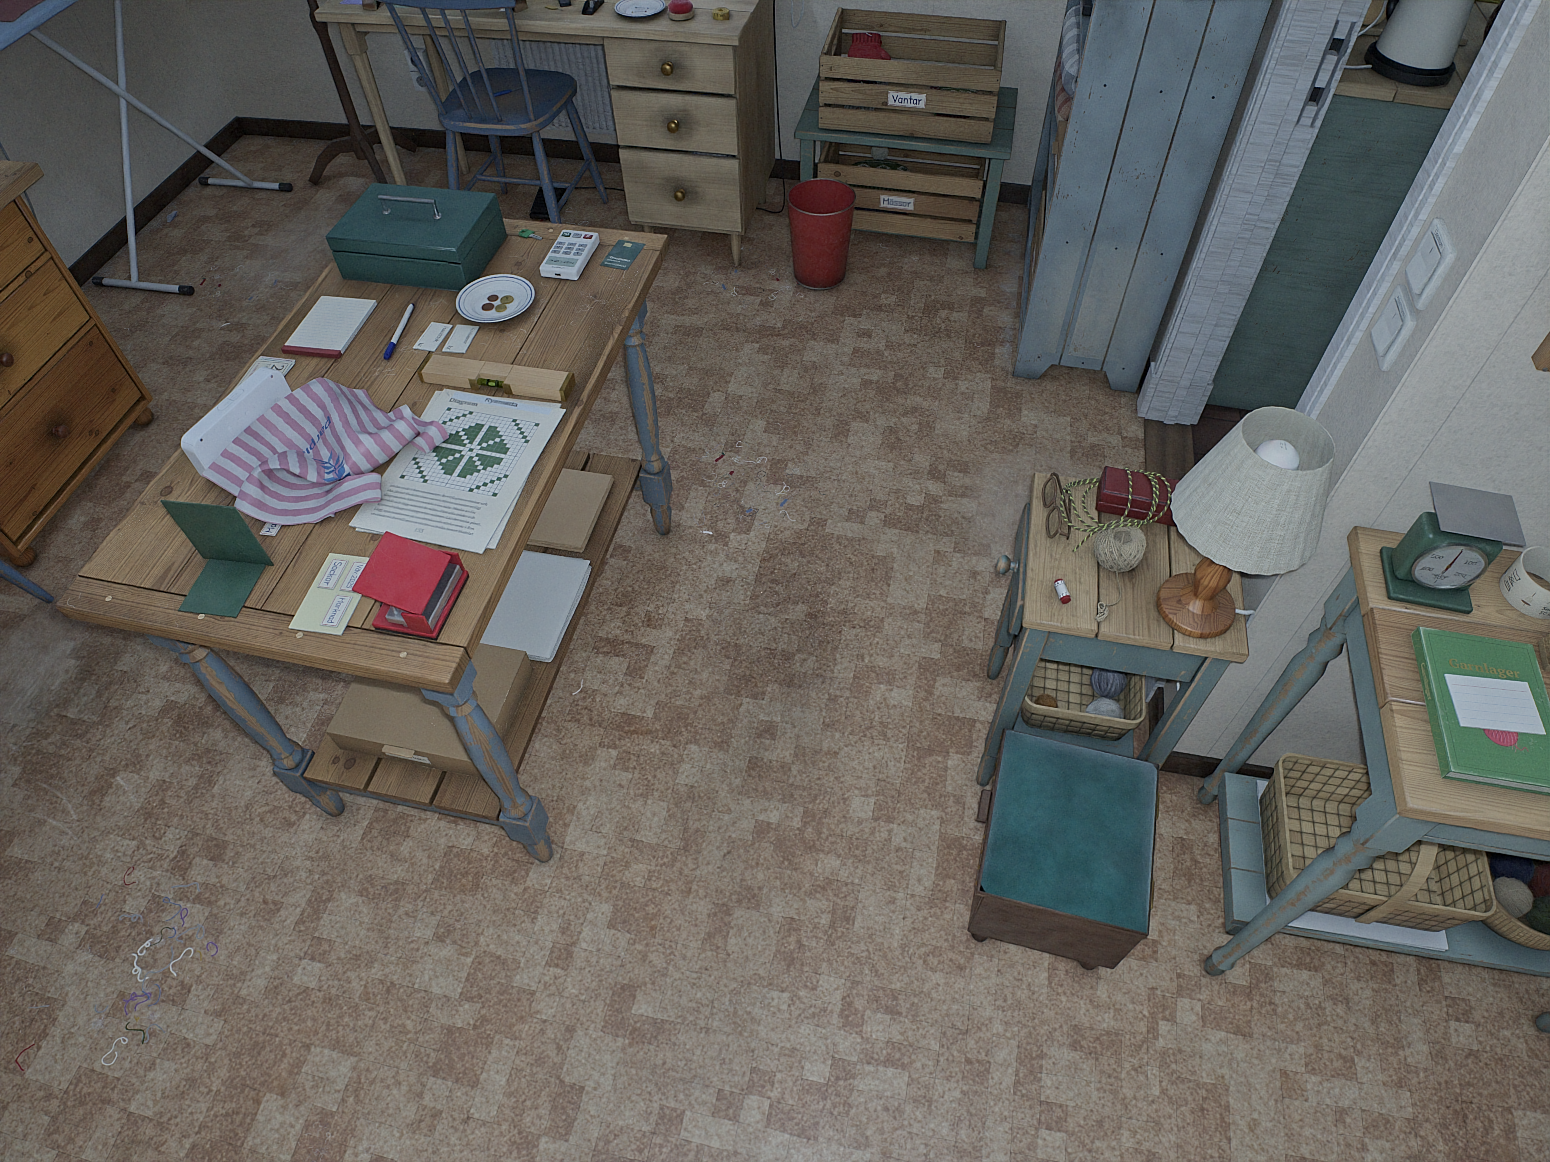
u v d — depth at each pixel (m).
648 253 1.737
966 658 2.127
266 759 1.989
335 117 3.511
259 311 2.931
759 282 2.976
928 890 1.811
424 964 1.733
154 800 1.932
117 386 2.470
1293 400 2.551
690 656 2.138
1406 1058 1.609
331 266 1.732
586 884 1.824
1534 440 1.166
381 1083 1.609
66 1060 1.624
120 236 3.155
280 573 1.294
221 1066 1.623
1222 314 2.287
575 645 2.159
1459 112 1.046
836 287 2.957
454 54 3.227
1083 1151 1.538
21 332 2.165
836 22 2.715
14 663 2.141
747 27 2.458
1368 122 1.959
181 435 2.595
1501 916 1.514
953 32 2.779
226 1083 1.606
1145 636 1.434
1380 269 1.208
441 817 1.909
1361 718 1.278
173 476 1.410
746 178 2.808
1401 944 1.565
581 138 3.039
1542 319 1.041
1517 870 1.573
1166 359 2.433
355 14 2.537
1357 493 1.297
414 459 1.417
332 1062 1.629
